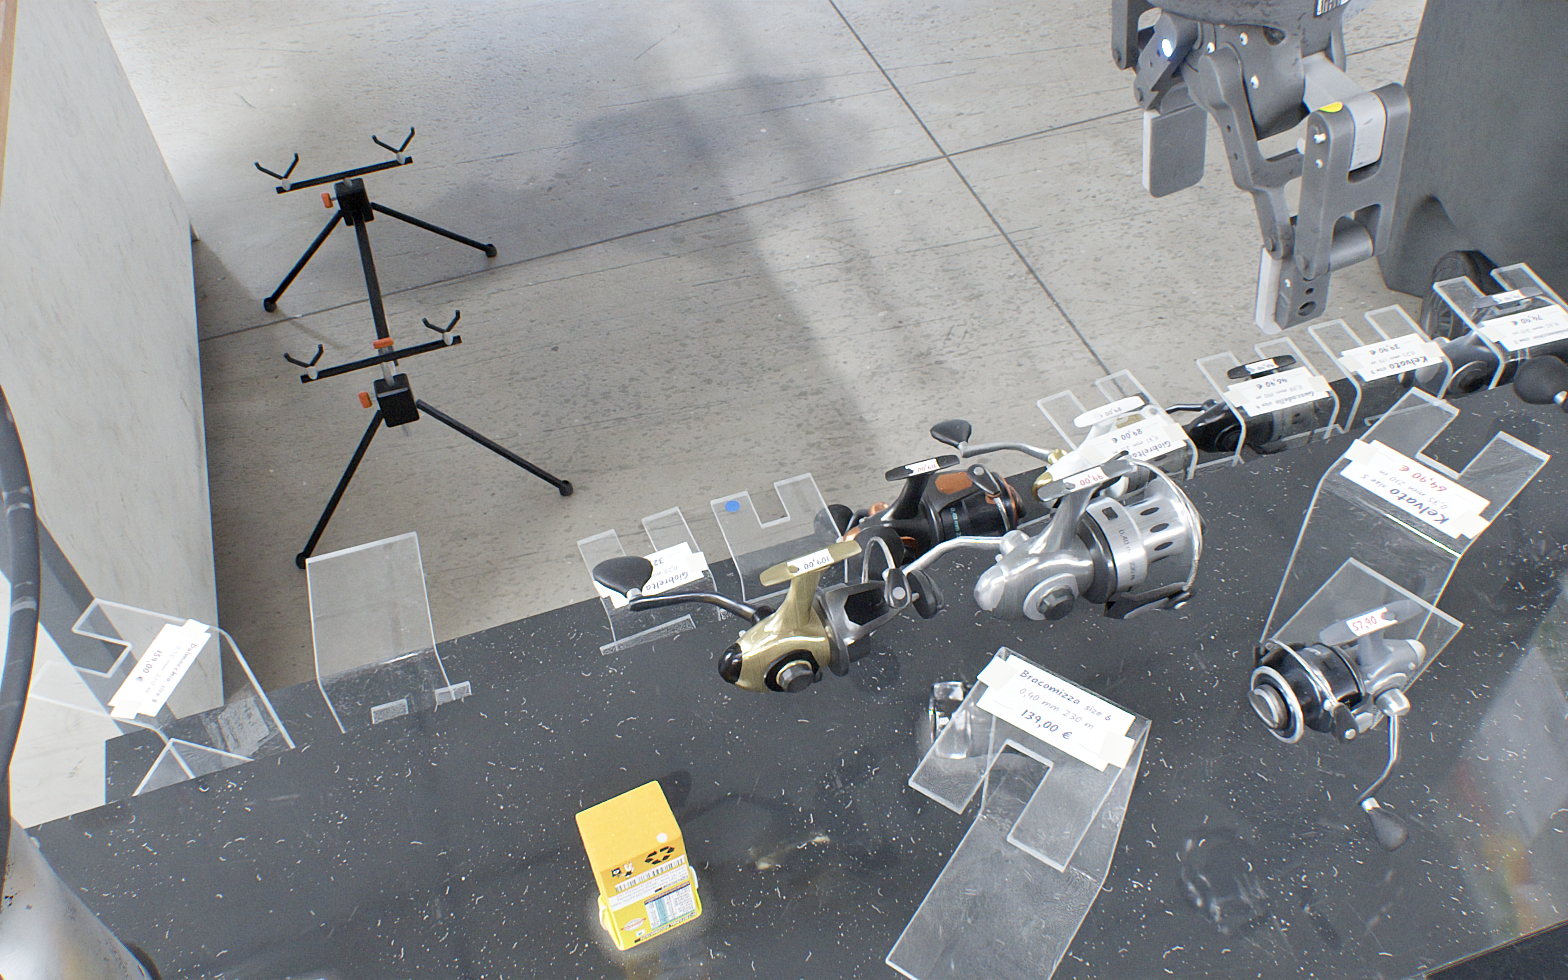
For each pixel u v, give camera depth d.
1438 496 0.794
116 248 2.258
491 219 3.019
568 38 3.518
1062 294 2.731
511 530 2.403
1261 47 0.405
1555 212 2.163
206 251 3.005
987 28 3.422
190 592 2.107
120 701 0.960
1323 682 0.771
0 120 1.754
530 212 3.027
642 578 0.856
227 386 2.704
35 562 0.384
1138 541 0.843
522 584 2.320
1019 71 3.282
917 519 1.120
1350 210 0.404
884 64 3.341
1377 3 3.381
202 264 2.974
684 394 2.607
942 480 1.111
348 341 2.772
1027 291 2.744
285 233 3.031
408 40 3.561
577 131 3.230
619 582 0.850
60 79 2.207
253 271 2.946
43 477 1.595
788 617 0.804
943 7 3.504
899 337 2.677
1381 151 0.392
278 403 2.661
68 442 1.723
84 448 1.781
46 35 2.199
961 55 3.346
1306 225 0.413
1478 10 2.202
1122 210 2.899
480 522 2.420
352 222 2.670
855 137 3.142
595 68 3.413
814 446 2.494
